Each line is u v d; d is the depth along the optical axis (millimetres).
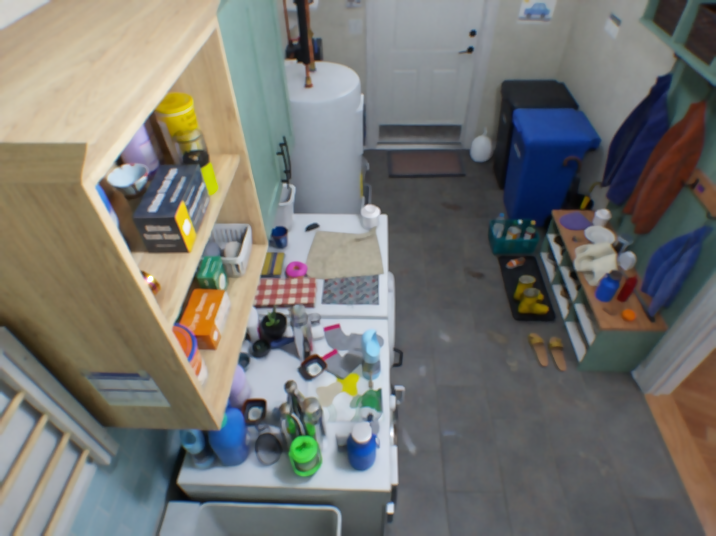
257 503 1579
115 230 671
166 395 1011
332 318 1955
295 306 1613
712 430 2536
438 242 3677
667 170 2292
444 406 2672
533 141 3137
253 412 1613
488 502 2299
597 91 3333
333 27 3883
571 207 3260
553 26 3812
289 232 2318
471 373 2823
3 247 686
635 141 2638
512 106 3510
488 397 2706
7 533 872
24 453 872
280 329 1805
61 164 573
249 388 1656
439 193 4143
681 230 2370
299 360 1777
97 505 1169
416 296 3277
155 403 1039
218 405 1163
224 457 1438
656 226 2582
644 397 2685
